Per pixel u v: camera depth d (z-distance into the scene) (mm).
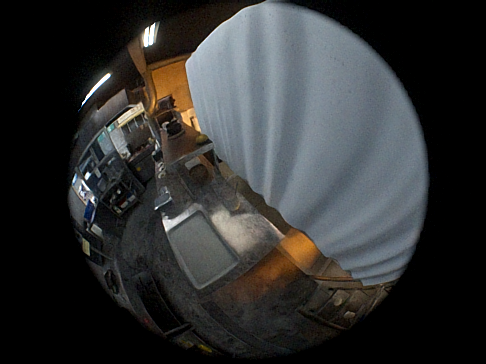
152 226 1378
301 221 447
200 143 584
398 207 72
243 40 150
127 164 1491
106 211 899
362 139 132
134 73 554
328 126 183
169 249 1154
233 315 583
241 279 948
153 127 2068
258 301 730
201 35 572
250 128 403
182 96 1889
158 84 1278
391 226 88
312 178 293
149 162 1927
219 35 163
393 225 81
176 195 789
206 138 589
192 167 895
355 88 83
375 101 64
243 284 902
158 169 1060
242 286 883
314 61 109
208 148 615
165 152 601
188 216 641
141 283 505
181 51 920
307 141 257
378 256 120
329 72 103
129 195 1455
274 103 259
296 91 193
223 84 370
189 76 563
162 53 626
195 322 404
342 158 191
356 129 132
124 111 1141
